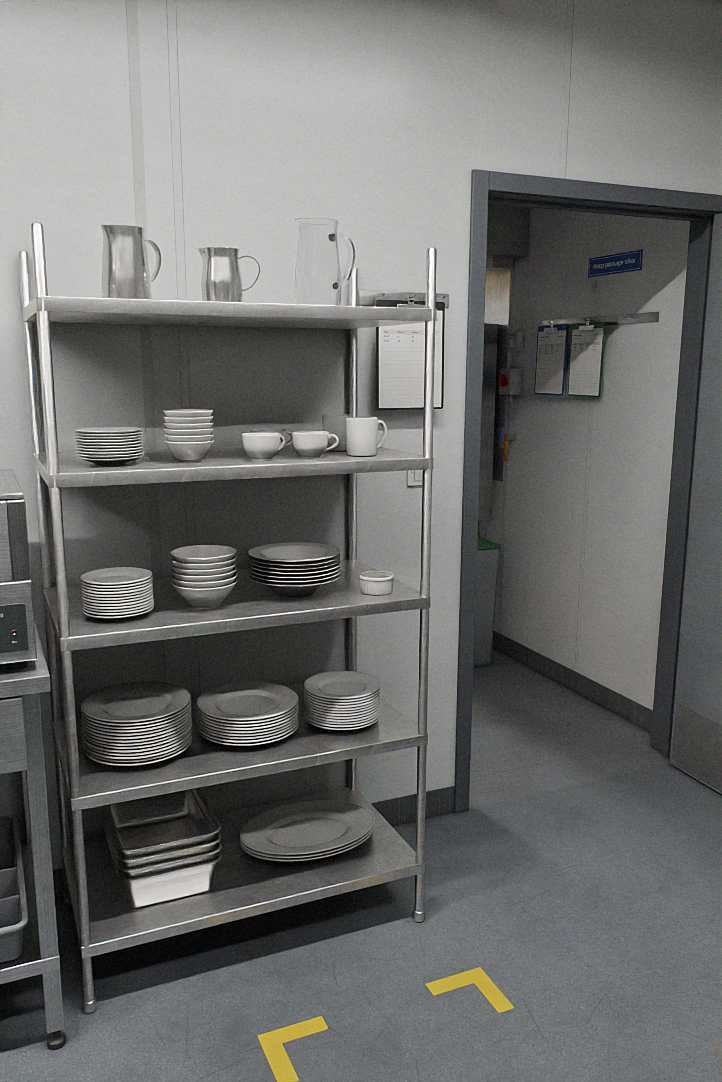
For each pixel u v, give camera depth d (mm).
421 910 2440
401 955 2308
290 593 2244
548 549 4293
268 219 2412
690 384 3231
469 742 3005
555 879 2653
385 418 2666
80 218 2223
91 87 2177
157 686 2312
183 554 2182
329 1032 2041
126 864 2163
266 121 2361
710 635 3164
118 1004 2128
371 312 2049
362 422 2175
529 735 3689
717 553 3104
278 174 2400
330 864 2407
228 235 2378
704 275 3116
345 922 2445
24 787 2359
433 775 2988
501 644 4749
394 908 2509
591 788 3226
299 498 2603
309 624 2694
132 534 2426
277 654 2670
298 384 2536
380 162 2509
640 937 2384
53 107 2152
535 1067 1940
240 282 2044
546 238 4114
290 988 2185
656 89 2830
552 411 4176
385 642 2814
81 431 1943
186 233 2333
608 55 2737
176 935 2387
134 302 1835
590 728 3762
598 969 2257
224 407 2462
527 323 4305
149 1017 2086
